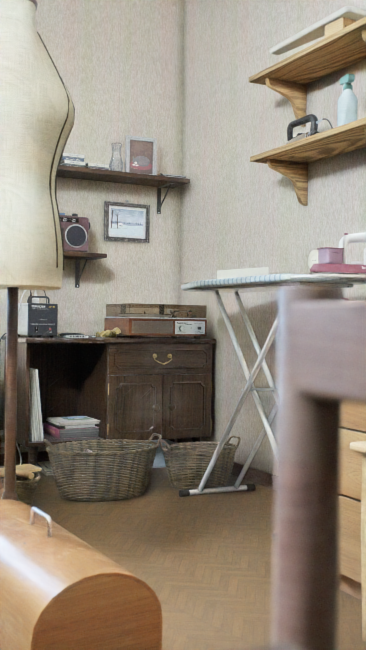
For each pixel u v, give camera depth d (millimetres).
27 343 3352
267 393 3376
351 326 314
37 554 1348
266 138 3404
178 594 2008
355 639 1741
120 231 3984
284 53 3285
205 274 3892
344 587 2048
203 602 1954
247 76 3551
